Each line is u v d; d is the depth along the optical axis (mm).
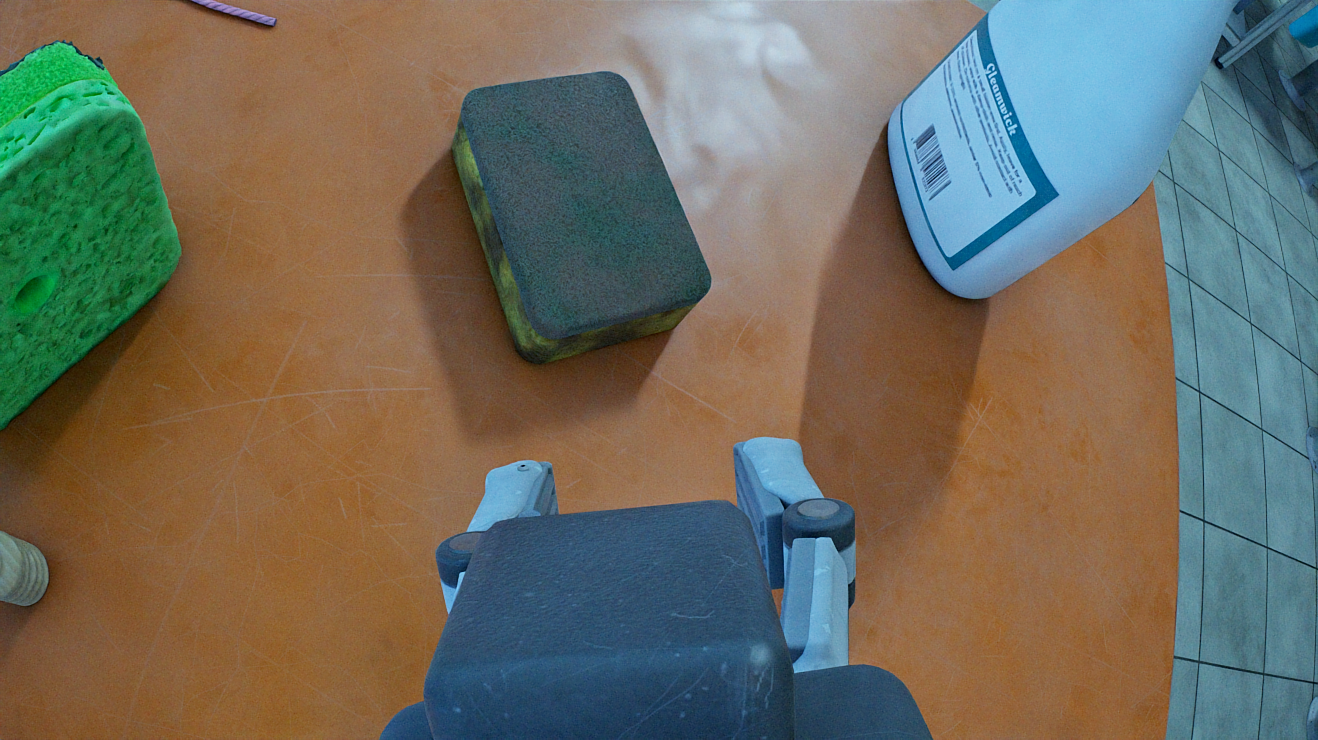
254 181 272
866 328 343
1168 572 366
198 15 283
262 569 233
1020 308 382
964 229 333
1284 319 1894
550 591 55
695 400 304
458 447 269
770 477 149
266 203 271
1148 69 245
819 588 111
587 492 279
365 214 283
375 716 231
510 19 333
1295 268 2032
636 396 297
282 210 272
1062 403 372
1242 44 2157
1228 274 1822
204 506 232
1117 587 350
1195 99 2095
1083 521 354
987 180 315
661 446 294
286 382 255
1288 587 1547
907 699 73
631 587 55
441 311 282
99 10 267
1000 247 324
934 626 308
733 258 331
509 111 279
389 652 239
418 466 262
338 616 237
